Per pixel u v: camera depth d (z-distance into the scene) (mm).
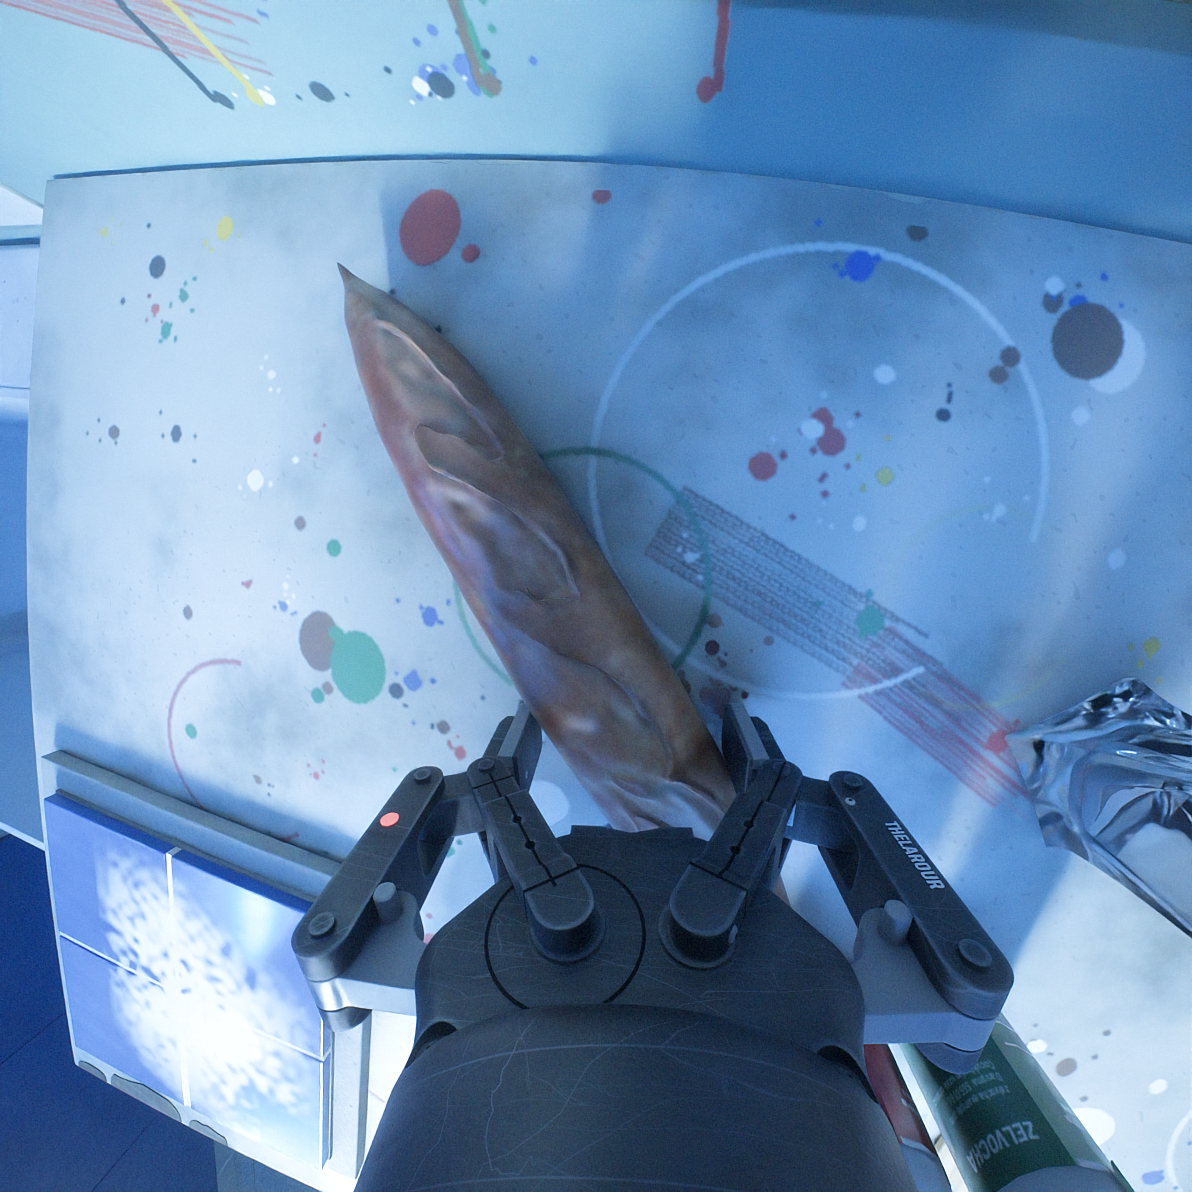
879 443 154
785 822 105
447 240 168
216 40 124
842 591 162
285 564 197
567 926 73
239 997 211
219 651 208
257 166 178
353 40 122
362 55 127
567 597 145
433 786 122
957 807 163
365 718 199
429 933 208
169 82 141
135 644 218
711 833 146
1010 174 128
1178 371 134
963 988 64
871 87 112
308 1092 212
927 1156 110
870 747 166
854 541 159
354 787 204
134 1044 234
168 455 201
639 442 167
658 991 69
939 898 79
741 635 169
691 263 157
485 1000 68
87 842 217
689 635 172
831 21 98
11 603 590
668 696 148
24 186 209
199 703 214
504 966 74
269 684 205
